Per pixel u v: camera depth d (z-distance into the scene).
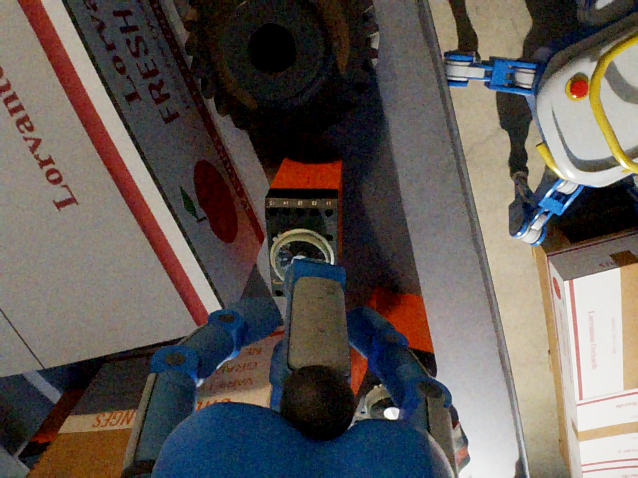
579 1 0.805
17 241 0.273
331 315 0.133
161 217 0.257
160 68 0.291
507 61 0.844
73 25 0.214
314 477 0.095
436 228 0.381
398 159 0.357
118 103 0.235
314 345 0.121
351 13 0.290
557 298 1.123
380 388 0.335
